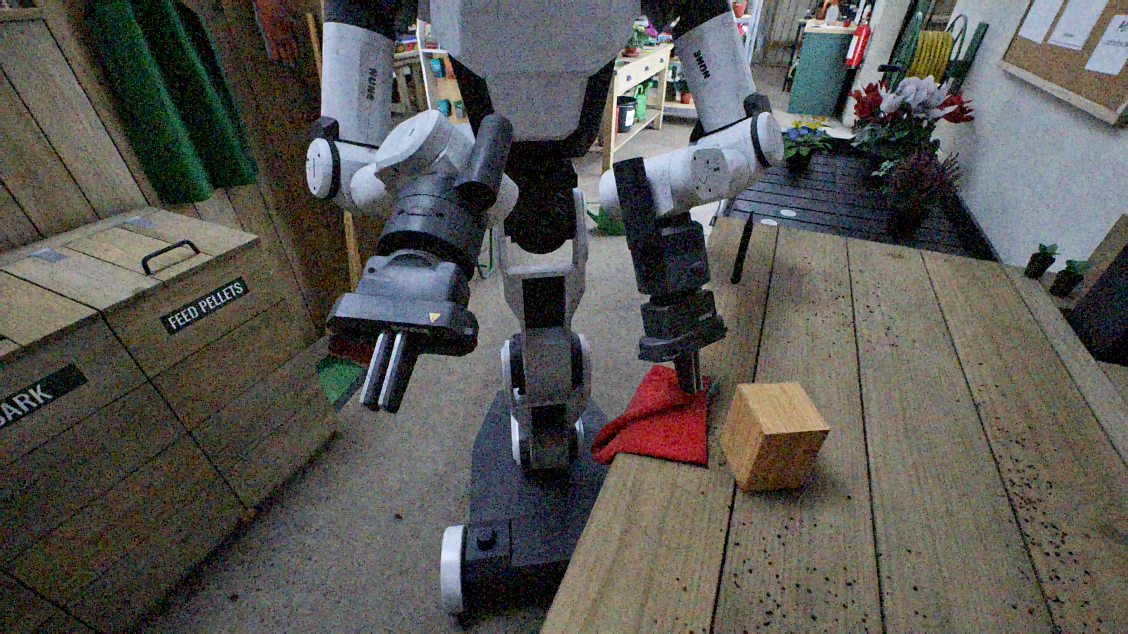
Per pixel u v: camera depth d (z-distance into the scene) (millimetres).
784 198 1560
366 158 628
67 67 1138
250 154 1542
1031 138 1247
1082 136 1040
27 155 1112
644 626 407
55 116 1139
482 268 2606
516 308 890
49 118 1131
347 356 1963
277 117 1640
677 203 503
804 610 417
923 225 1394
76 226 1223
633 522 484
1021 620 411
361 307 364
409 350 368
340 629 1167
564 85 652
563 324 991
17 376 846
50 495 931
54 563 965
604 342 2083
